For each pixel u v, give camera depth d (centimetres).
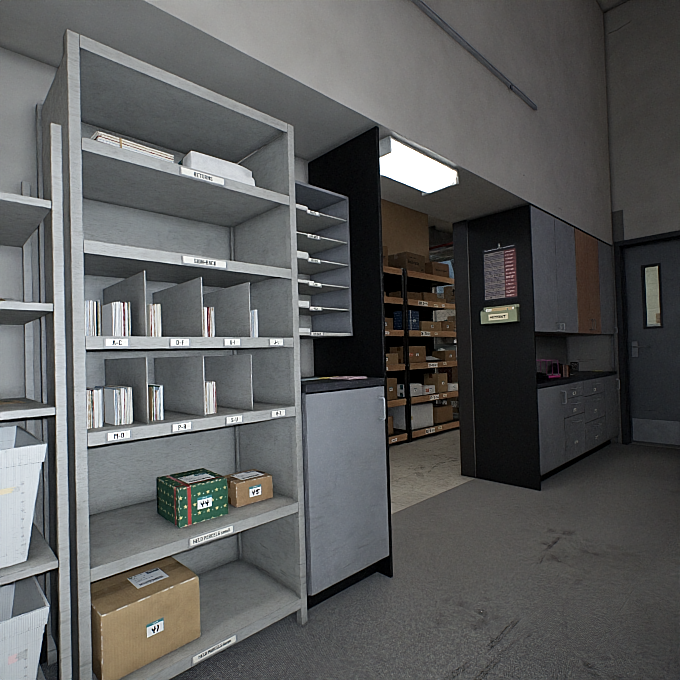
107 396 133.3
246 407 156.3
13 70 145.5
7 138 143.8
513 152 294.5
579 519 253.9
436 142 230.0
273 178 174.0
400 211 575.3
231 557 193.2
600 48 444.4
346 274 210.5
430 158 232.1
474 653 144.0
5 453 101.9
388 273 505.2
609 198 448.8
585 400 378.6
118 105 148.2
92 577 114.9
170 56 150.2
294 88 170.2
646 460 380.3
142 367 131.4
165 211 173.8
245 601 161.1
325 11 177.0
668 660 138.1
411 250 589.1
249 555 190.1
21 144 146.4
